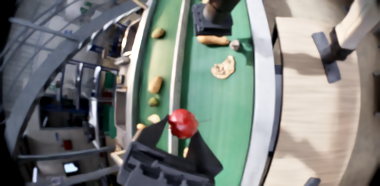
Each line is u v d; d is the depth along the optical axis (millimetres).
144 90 586
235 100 374
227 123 376
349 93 170
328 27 220
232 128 365
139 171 62
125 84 626
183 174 72
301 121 267
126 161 79
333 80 210
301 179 213
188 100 455
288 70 307
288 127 286
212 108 407
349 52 114
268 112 279
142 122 571
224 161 358
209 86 422
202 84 436
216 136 386
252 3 325
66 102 3360
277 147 291
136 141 75
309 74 268
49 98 2588
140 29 613
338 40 133
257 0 316
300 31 287
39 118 895
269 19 1045
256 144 280
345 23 84
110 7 3088
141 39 600
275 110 758
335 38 142
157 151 79
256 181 253
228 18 245
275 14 1009
